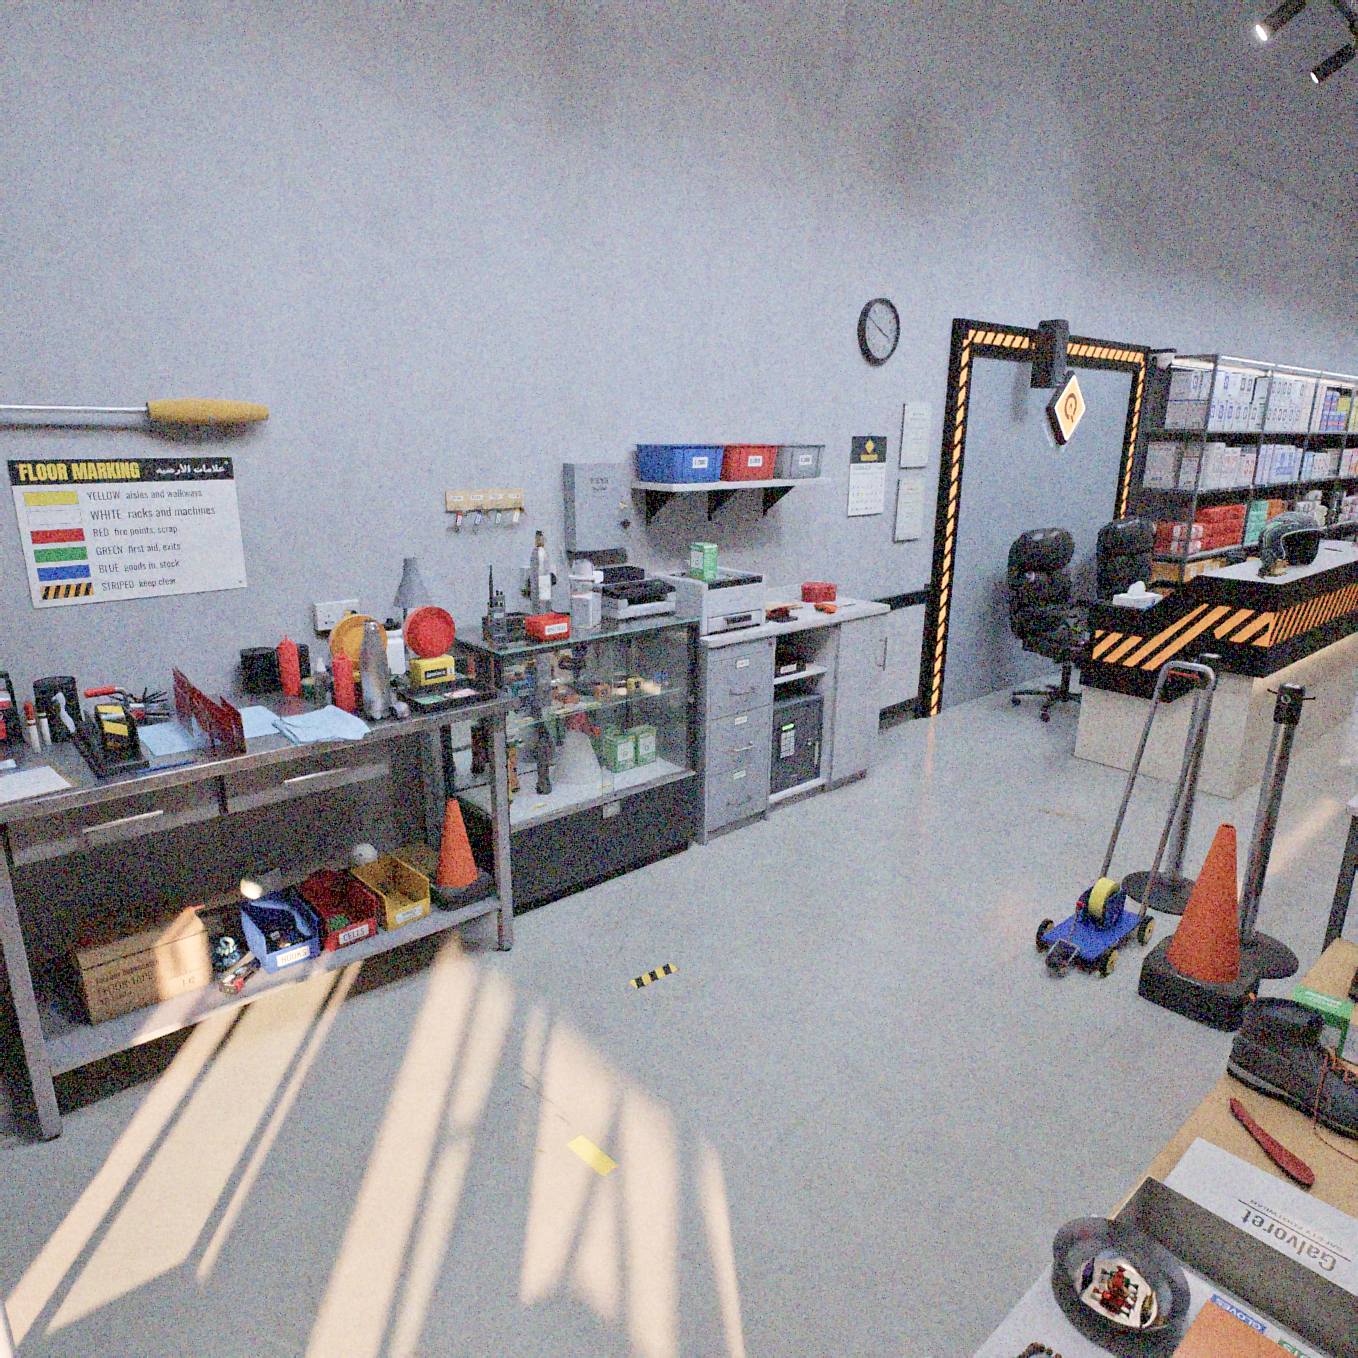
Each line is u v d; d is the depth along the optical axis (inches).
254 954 106.06
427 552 128.22
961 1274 75.88
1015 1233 79.80
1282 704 112.94
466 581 133.22
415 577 119.24
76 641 102.41
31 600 98.85
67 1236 78.55
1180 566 269.31
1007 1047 103.79
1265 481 299.64
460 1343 69.76
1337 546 213.63
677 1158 87.59
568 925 128.14
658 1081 97.84
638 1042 103.99
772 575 176.81
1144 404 268.87
